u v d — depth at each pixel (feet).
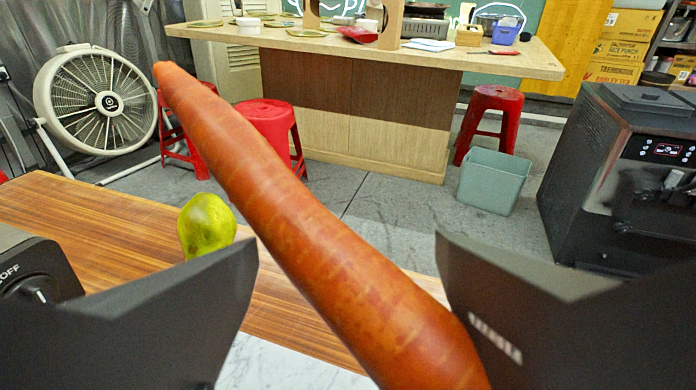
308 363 0.986
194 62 8.821
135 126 6.534
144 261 1.296
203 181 6.304
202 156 0.375
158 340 0.202
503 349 0.224
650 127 3.589
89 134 5.653
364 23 5.754
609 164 3.945
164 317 0.207
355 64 5.954
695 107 4.018
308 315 1.126
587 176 4.370
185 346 0.227
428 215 5.715
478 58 4.585
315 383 0.939
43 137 5.313
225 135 0.361
